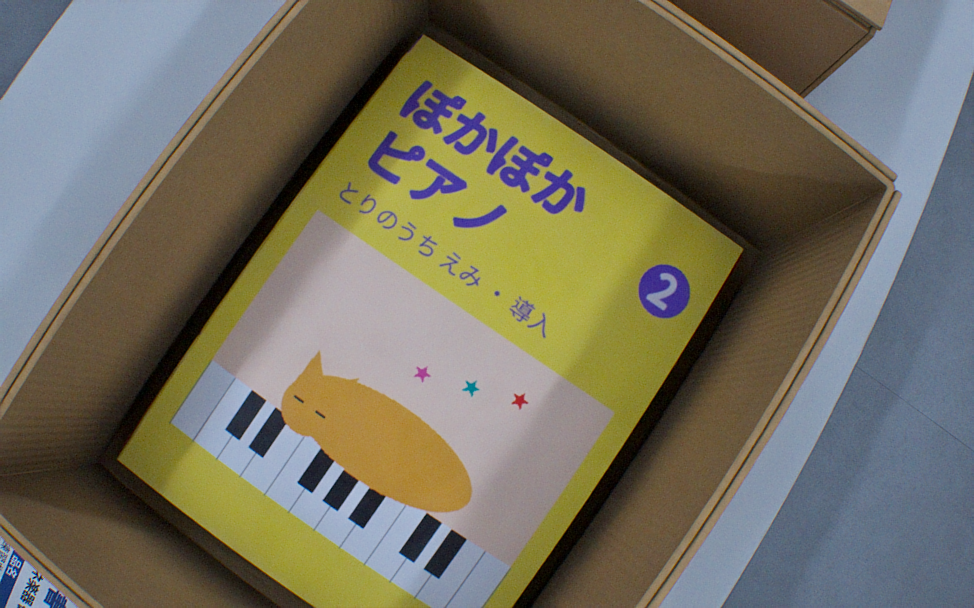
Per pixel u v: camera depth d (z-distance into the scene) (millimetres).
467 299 451
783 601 1157
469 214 458
